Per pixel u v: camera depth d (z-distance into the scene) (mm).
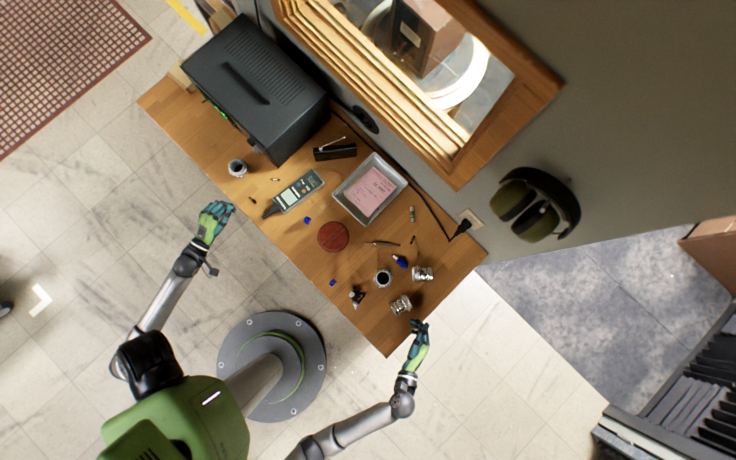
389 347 1390
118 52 2453
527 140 765
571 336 2303
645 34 449
